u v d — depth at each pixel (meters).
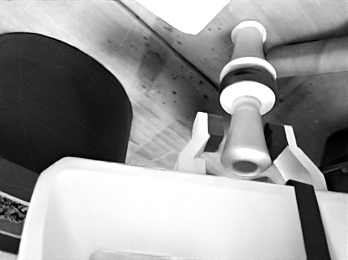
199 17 0.182
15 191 0.181
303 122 0.312
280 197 0.141
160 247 0.118
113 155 0.269
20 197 0.181
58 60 0.262
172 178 0.137
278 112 0.307
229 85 0.190
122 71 0.298
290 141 0.175
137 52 0.275
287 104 0.296
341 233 0.135
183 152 0.156
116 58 0.285
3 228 0.347
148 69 0.290
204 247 0.121
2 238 0.347
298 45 0.225
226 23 0.237
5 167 0.183
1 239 0.347
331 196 0.146
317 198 0.144
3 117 0.208
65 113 0.237
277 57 0.231
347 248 0.131
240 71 0.191
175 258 0.118
